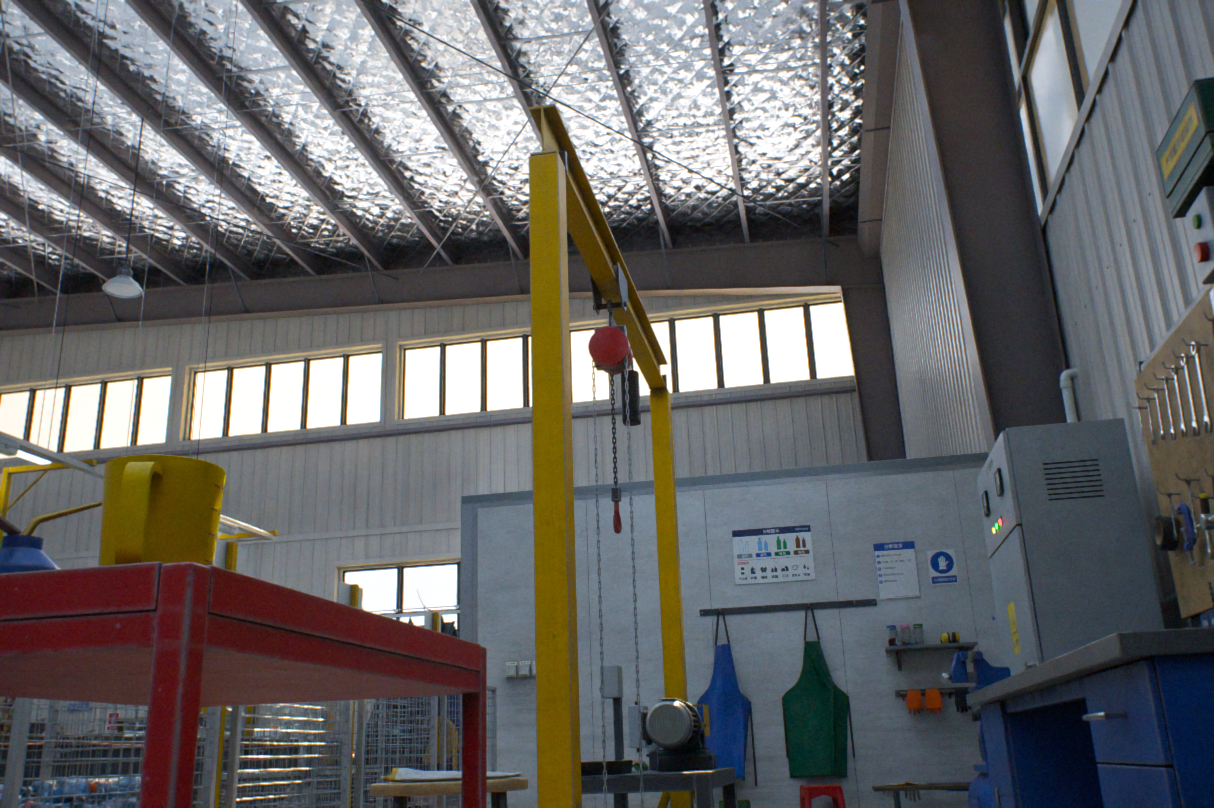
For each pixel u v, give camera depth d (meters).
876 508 8.154
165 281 19.097
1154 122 4.007
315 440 17.425
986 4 6.446
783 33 12.248
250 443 17.821
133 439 18.432
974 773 7.473
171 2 11.877
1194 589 3.493
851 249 16.471
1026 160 5.964
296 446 17.635
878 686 7.768
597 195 15.906
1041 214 5.809
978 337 5.844
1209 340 3.163
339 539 16.971
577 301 17.422
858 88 13.255
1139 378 3.848
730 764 7.679
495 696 7.017
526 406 17.169
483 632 8.465
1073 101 5.566
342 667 1.141
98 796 3.493
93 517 17.984
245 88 13.433
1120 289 4.581
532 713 8.199
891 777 7.570
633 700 8.080
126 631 0.877
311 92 13.384
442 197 16.039
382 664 1.244
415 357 17.914
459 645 1.507
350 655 1.163
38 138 14.605
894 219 13.743
